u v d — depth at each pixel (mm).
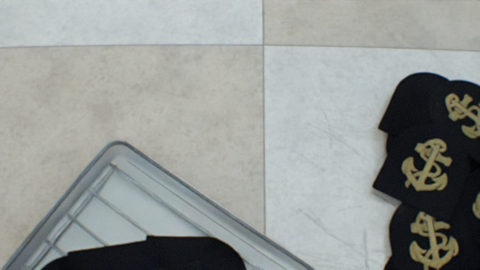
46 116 537
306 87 558
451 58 578
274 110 546
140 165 513
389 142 526
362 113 547
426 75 557
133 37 579
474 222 495
